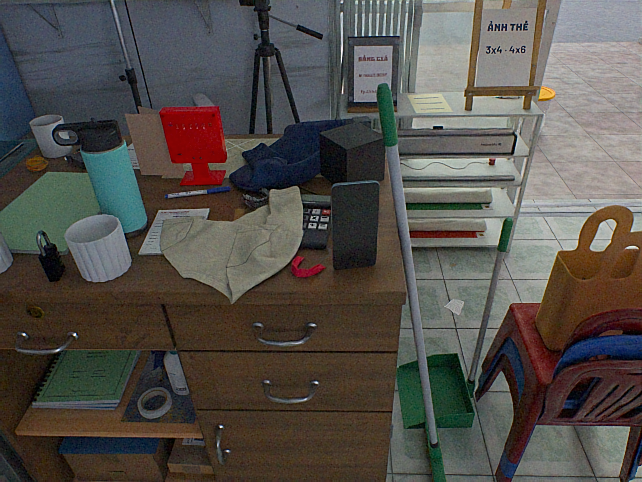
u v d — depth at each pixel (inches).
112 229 34.25
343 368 37.08
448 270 88.20
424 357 45.70
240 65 85.93
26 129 86.63
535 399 48.18
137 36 83.59
